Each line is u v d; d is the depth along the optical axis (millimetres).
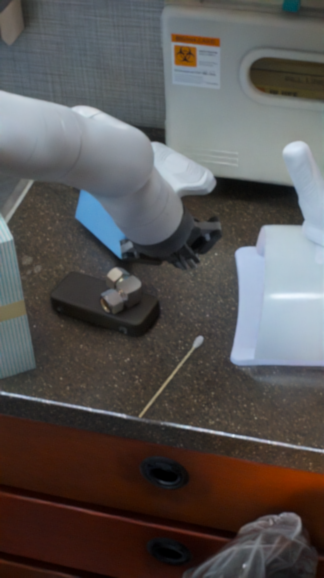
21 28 1498
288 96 1335
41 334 1313
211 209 1503
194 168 1110
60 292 1338
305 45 1276
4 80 1589
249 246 1434
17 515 1432
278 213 1490
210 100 1369
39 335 1311
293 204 1505
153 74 1509
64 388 1239
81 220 1463
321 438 1164
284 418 1190
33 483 1365
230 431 1178
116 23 1468
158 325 1318
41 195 1545
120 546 1413
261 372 1248
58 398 1227
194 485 1271
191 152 1435
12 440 1311
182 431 1189
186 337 1299
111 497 1338
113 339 1301
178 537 1359
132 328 1291
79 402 1220
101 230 1426
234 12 1284
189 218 1149
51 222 1493
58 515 1402
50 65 1547
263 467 1210
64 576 1514
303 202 1235
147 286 1377
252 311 1320
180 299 1354
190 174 1110
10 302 1184
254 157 1412
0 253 1133
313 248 1270
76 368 1264
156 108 1549
